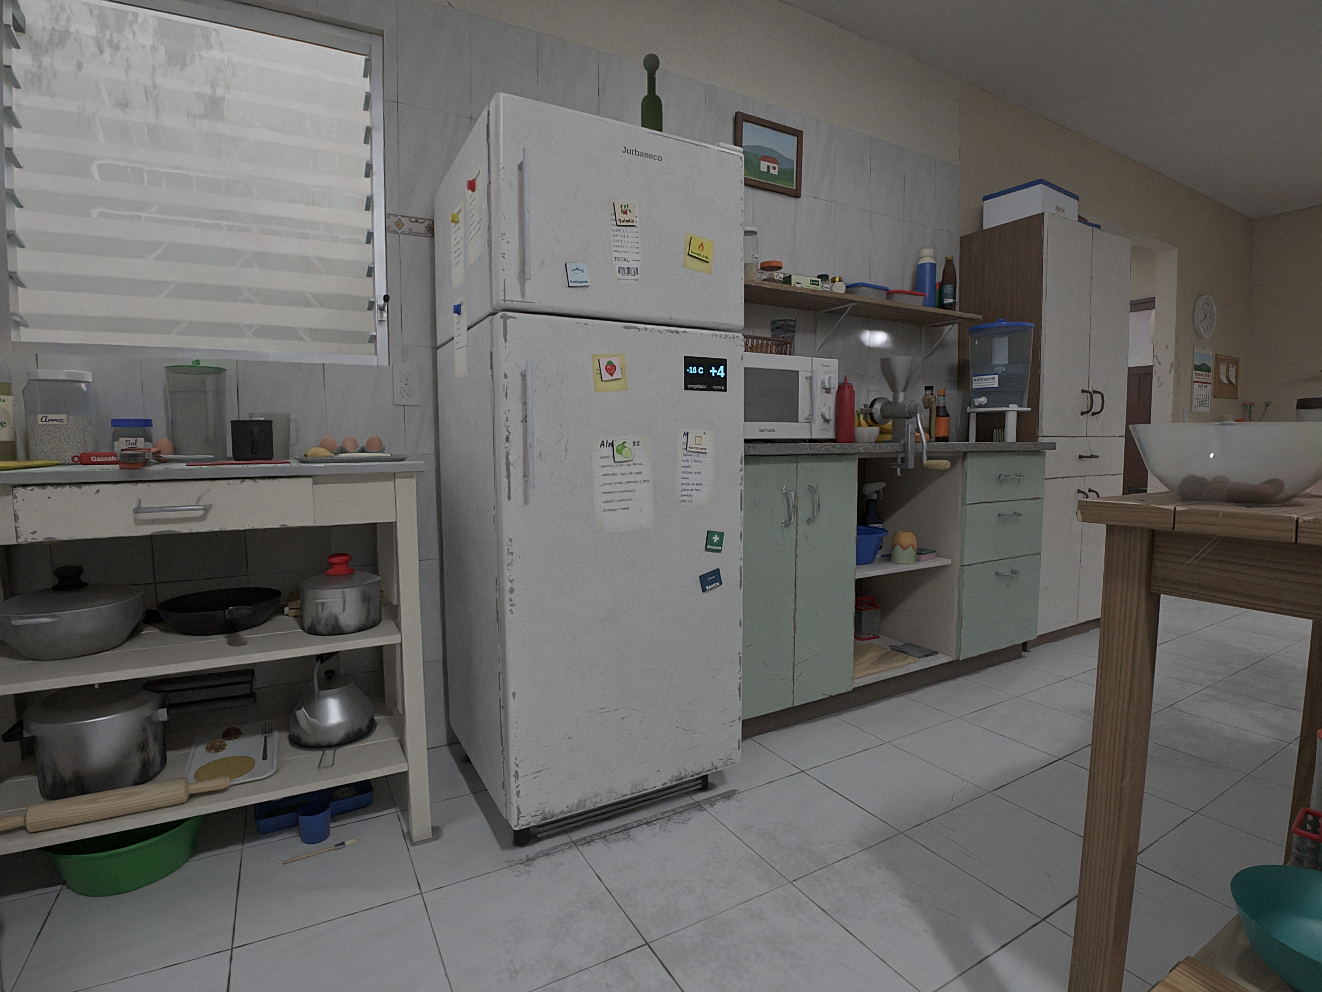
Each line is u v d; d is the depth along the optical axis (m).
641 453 1.385
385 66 1.692
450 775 1.720
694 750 1.509
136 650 1.258
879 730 1.974
